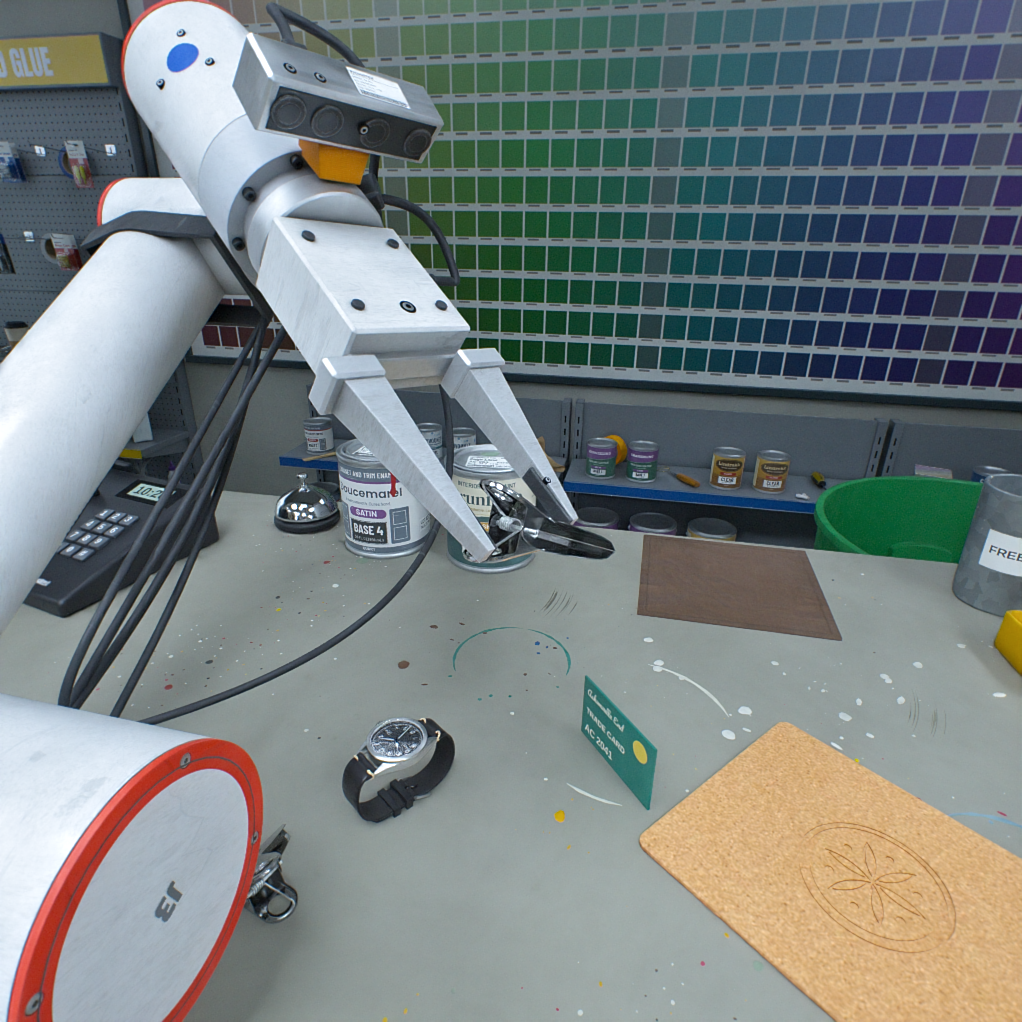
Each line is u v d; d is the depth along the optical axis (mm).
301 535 823
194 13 337
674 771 469
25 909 188
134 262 411
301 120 270
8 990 182
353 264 297
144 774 219
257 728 504
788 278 2160
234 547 789
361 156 305
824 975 338
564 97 2089
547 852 407
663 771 469
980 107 1881
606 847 411
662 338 2320
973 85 1865
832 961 344
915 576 745
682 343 2313
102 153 2457
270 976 337
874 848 408
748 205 2101
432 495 255
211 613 653
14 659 580
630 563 765
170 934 240
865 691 555
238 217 310
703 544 812
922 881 388
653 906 375
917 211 2012
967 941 355
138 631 623
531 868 396
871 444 2248
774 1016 323
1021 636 578
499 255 2325
